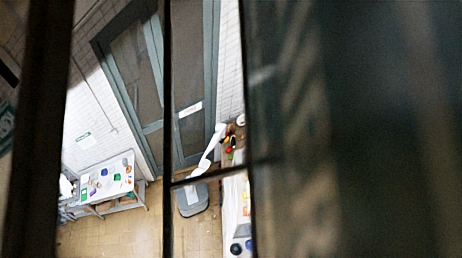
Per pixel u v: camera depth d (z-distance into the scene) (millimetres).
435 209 125
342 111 207
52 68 595
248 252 1727
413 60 136
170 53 1121
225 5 1263
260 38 487
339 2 207
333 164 223
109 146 2607
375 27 165
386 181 159
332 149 225
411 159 139
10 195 532
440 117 121
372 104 170
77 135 2453
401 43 144
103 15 1350
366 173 178
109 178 2895
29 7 627
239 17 705
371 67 170
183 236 2917
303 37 282
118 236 3660
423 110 131
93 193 3022
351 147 195
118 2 1283
